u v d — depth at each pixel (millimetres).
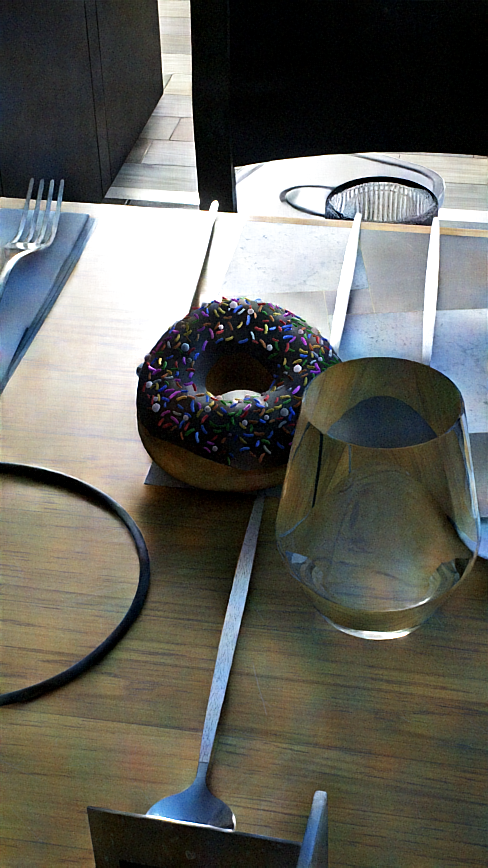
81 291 829
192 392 662
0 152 2010
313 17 1356
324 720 561
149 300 819
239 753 549
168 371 671
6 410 735
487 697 569
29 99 2111
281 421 649
